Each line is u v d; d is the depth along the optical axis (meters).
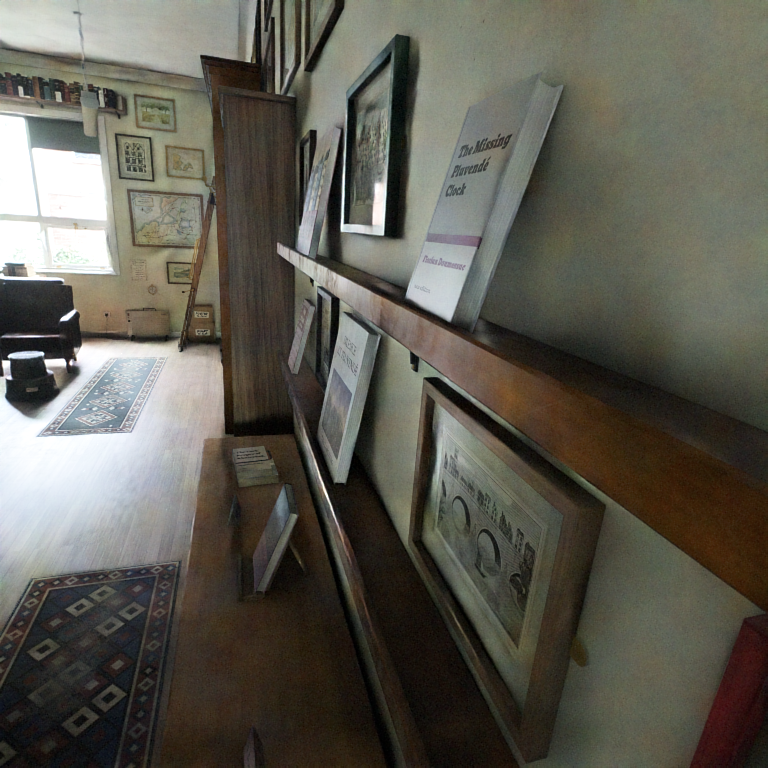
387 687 0.508
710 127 0.251
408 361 0.706
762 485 0.138
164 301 7.324
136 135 6.574
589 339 0.342
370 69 0.776
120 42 5.330
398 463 0.764
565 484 0.354
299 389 1.424
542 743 0.396
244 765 0.775
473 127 0.436
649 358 0.292
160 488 3.331
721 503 0.148
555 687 0.377
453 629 0.580
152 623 2.219
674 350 0.275
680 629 0.277
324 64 1.260
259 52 3.645
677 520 0.163
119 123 6.479
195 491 3.325
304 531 1.384
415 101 0.649
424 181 0.627
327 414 1.025
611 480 0.192
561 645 0.363
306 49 1.437
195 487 3.375
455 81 0.532
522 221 0.417
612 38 0.313
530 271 0.408
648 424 0.177
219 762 0.779
